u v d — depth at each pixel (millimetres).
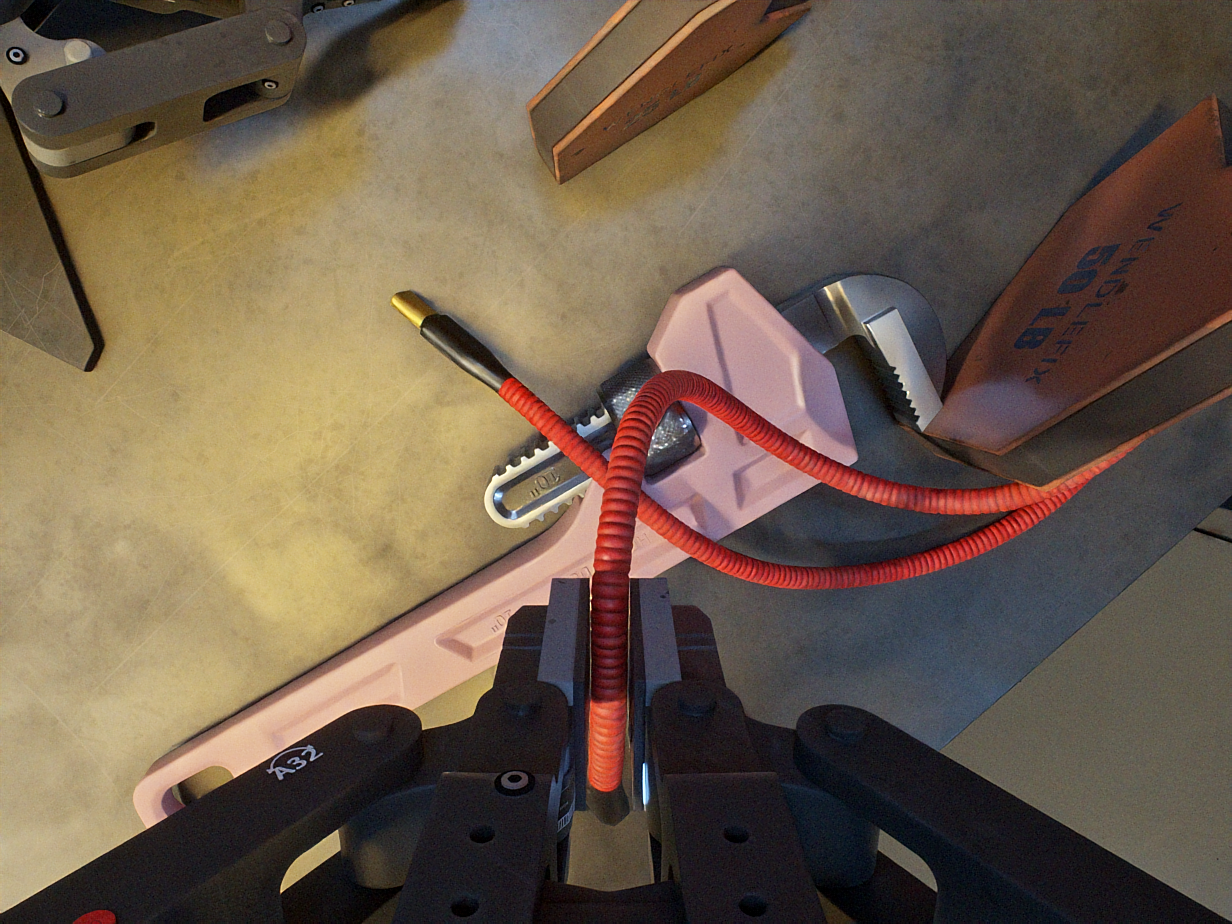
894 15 245
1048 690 495
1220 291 164
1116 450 186
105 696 263
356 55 241
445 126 244
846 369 259
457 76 242
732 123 247
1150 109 252
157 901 83
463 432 257
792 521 265
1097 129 252
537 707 114
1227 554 474
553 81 195
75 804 268
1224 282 164
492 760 104
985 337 245
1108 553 270
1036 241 256
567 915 83
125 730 265
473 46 242
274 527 258
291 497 257
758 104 247
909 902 108
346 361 252
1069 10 247
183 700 264
